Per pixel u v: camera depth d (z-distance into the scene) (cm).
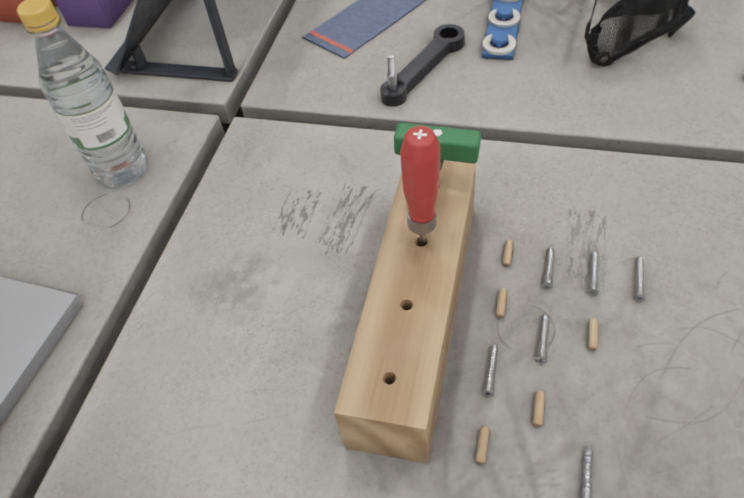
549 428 55.0
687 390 56.1
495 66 85.2
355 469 54.1
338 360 60.5
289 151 78.2
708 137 74.4
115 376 61.2
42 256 71.0
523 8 92.7
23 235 73.1
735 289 61.9
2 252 71.8
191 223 72.3
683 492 51.0
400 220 61.1
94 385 60.8
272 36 97.0
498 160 74.7
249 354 61.6
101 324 65.0
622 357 58.5
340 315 63.5
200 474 54.8
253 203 73.5
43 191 77.2
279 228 70.9
